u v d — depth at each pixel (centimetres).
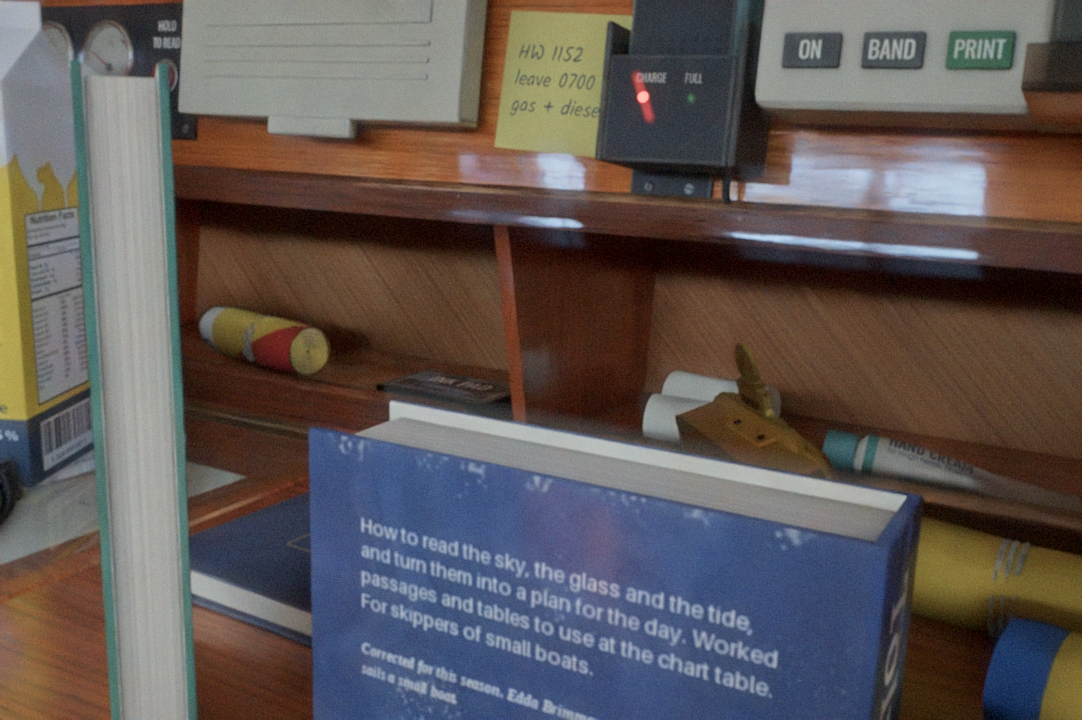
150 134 24.0
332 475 21.9
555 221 56.9
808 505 19.3
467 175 60.4
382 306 101.4
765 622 17.8
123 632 26.2
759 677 18.1
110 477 25.3
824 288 82.3
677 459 21.2
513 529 20.0
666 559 18.5
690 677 18.7
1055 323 75.1
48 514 57.7
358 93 59.9
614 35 50.8
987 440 77.6
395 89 58.7
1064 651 37.1
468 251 96.7
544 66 57.7
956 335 78.1
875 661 17.1
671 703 19.0
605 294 80.1
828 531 18.1
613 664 19.4
